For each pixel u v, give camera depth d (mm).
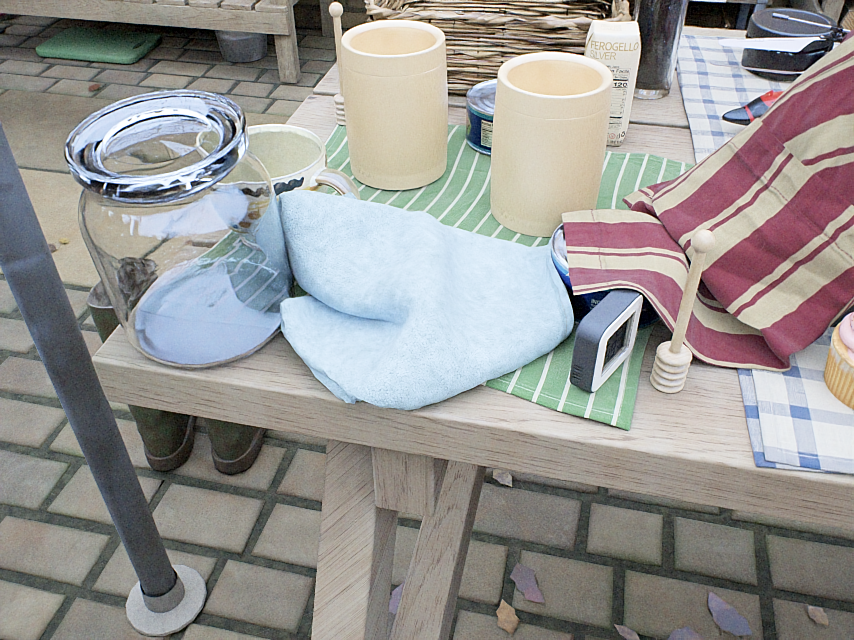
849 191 460
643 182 660
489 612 1173
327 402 475
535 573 1217
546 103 532
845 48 457
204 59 2833
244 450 1354
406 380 448
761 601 1183
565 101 530
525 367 489
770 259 479
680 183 538
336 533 589
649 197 570
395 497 554
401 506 559
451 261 515
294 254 507
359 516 583
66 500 1329
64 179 2170
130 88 2641
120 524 1023
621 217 538
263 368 492
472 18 729
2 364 1593
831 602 1181
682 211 520
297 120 762
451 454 479
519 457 467
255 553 1249
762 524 1287
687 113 759
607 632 1147
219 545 1259
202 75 2737
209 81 2678
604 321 441
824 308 474
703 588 1194
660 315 467
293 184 538
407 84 595
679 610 1165
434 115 623
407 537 1268
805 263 471
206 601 1191
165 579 1125
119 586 1204
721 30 940
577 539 1270
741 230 488
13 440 1437
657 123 755
